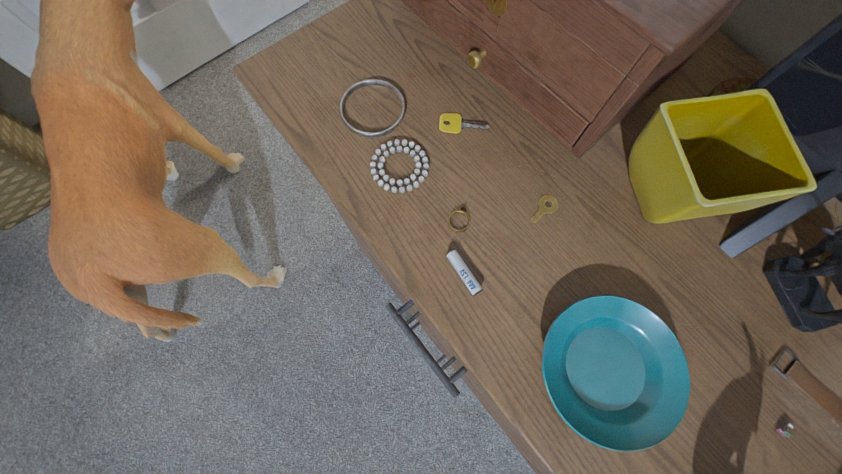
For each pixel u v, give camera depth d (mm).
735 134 300
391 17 405
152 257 705
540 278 321
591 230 335
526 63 323
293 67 384
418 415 1035
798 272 300
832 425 289
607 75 268
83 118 702
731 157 306
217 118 1311
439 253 327
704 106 278
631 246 331
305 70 383
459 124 363
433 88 378
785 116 291
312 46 392
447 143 359
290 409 1035
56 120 684
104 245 657
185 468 989
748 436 286
